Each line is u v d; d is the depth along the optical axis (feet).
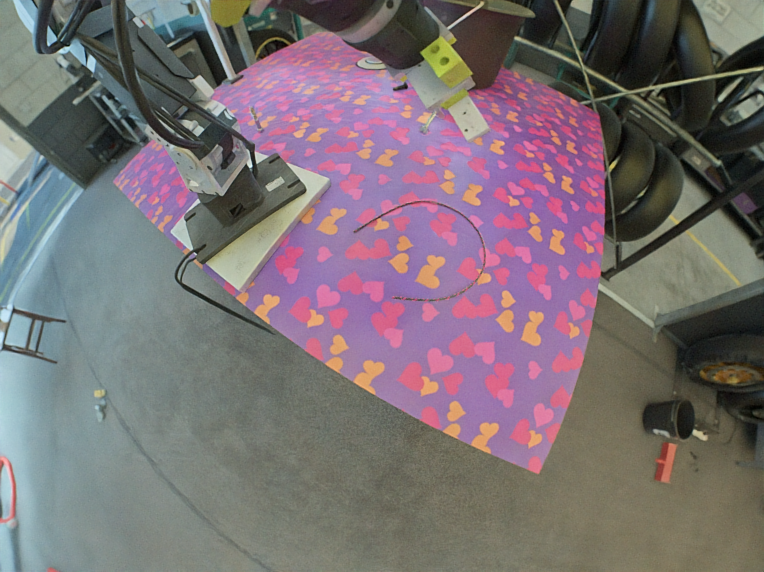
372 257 1.168
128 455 2.822
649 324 3.715
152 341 3.689
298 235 1.216
